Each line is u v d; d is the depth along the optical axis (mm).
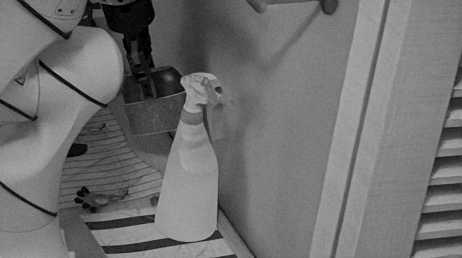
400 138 905
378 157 908
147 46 1869
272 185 1757
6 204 1517
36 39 1372
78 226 1804
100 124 2071
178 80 1909
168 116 1913
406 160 919
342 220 978
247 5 1771
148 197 1926
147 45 1869
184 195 1795
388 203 936
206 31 1917
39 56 1445
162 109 1913
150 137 2082
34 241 1555
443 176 944
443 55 877
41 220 1548
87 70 1470
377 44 896
